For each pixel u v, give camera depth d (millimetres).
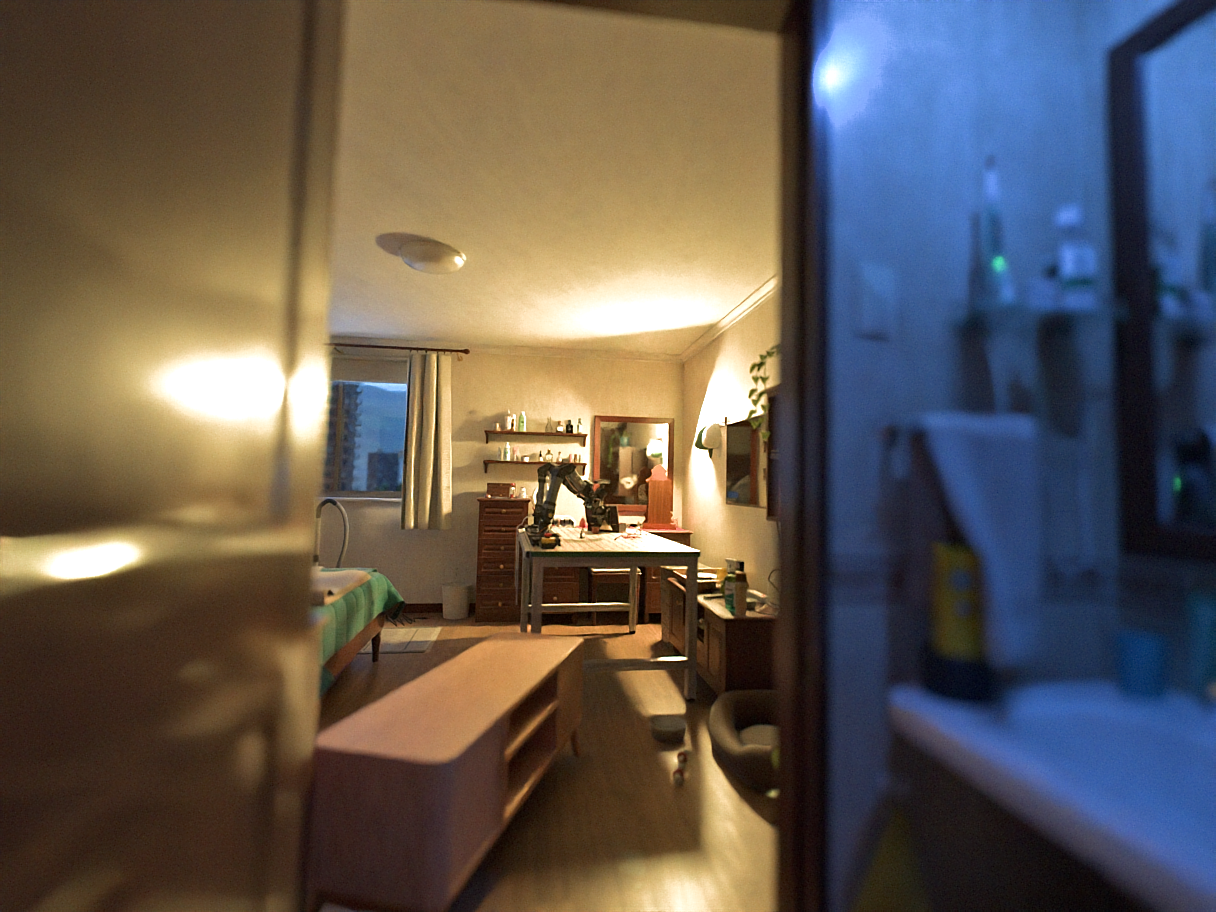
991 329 1053
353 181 2428
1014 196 1076
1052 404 1062
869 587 992
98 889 440
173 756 521
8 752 347
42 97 358
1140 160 975
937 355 1035
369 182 2434
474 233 2913
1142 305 962
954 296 1047
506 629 4608
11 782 350
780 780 1077
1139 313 965
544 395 5383
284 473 758
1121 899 991
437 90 1848
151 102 462
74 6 381
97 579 417
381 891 1403
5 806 347
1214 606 814
